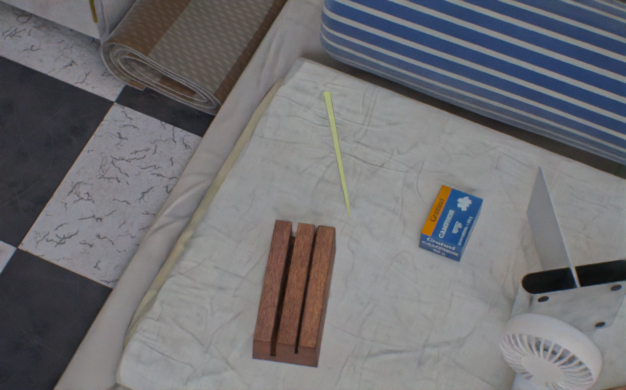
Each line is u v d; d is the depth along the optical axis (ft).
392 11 5.314
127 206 5.769
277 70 5.777
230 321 4.947
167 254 5.316
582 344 4.154
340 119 5.400
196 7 6.101
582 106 5.187
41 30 6.247
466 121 5.413
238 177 5.263
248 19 6.099
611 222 5.164
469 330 4.933
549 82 5.198
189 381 4.824
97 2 5.744
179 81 5.911
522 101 5.281
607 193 5.225
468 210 5.058
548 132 5.372
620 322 4.952
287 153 5.320
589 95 5.161
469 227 5.020
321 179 5.260
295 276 4.850
